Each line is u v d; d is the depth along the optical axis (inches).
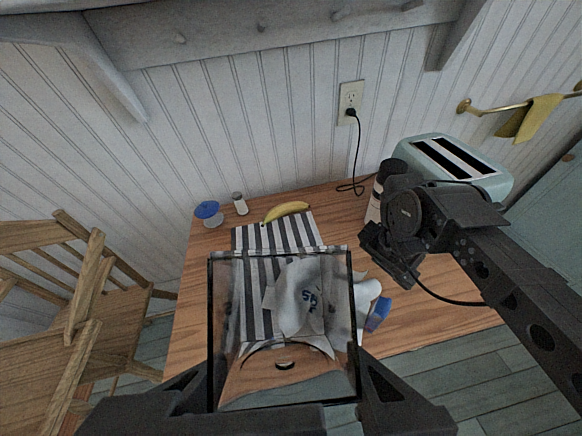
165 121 20.35
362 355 4.48
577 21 21.67
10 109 17.25
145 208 27.36
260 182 28.24
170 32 13.70
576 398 4.47
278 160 26.30
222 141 23.00
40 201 23.61
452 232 7.73
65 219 19.94
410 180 12.13
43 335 17.50
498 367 36.55
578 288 38.66
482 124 29.03
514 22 20.48
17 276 23.81
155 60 16.48
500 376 35.72
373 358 4.39
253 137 23.41
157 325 46.77
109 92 17.81
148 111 19.43
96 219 27.00
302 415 2.68
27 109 17.48
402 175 12.32
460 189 8.58
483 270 7.22
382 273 19.51
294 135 24.28
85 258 20.37
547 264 42.51
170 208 28.23
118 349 23.95
